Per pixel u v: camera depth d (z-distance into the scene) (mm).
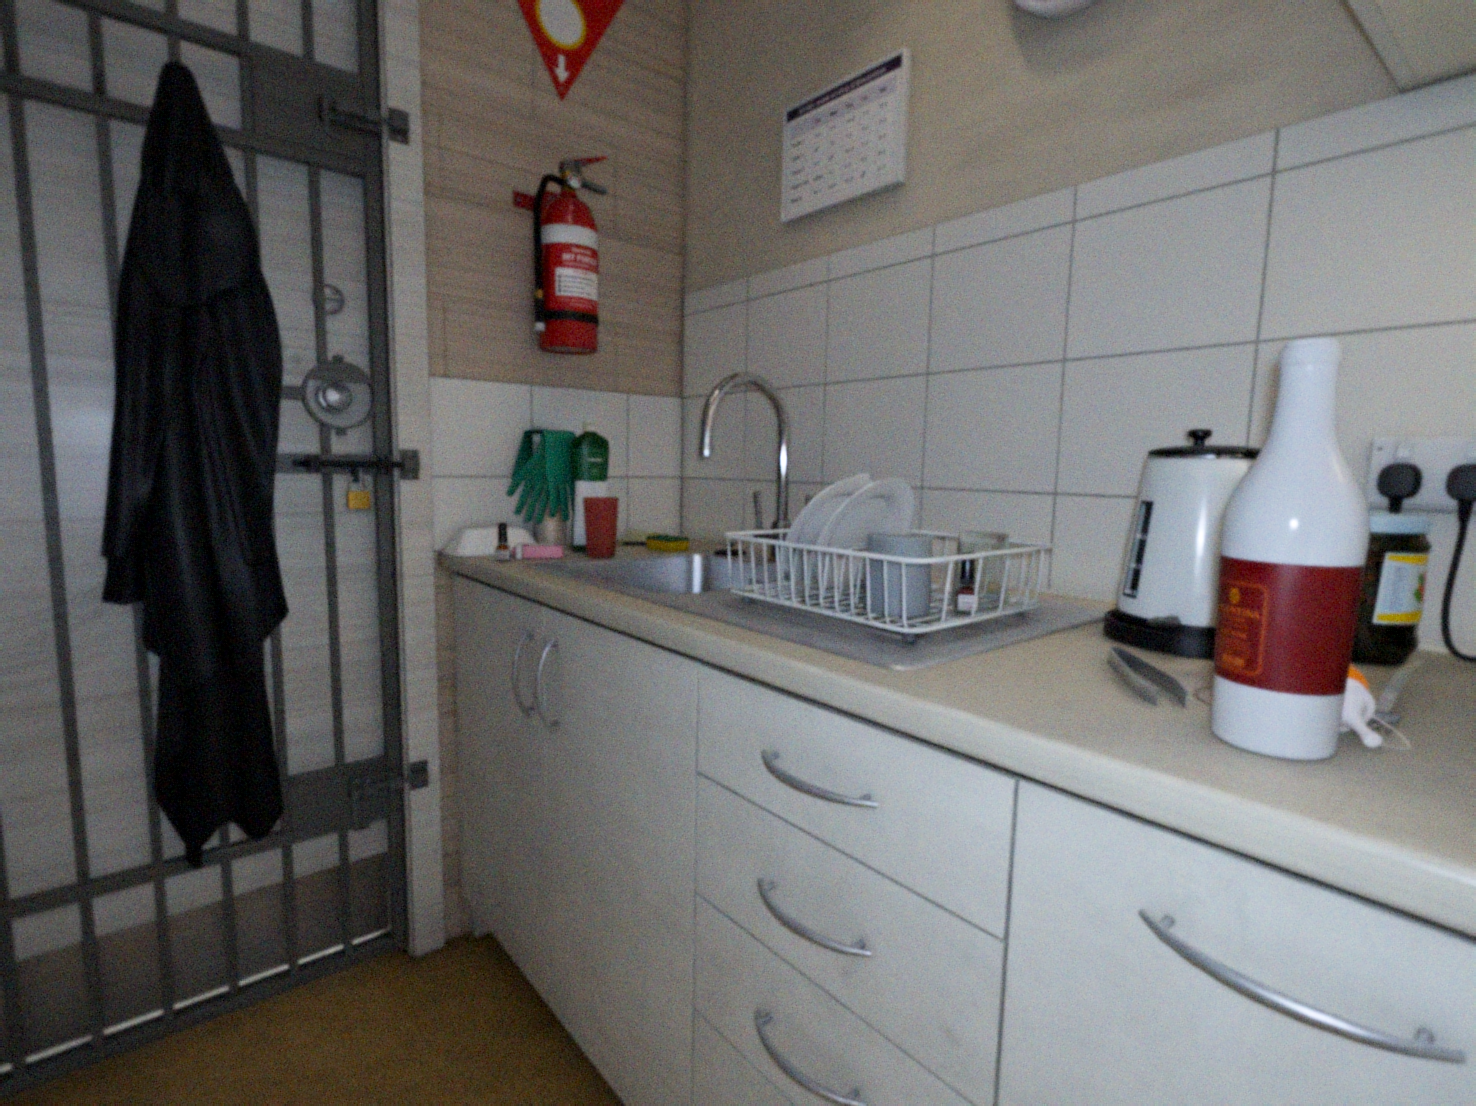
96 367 1242
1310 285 892
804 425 1563
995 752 562
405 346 1454
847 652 752
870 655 748
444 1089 1261
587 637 1121
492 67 1521
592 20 1645
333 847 1556
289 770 1489
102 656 1285
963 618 880
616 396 1773
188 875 1398
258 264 1261
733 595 1090
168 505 1194
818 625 913
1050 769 529
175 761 1295
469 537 1485
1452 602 812
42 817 1256
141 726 1330
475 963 1578
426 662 1542
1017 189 1177
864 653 755
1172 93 1000
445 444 1530
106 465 1263
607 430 1767
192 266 1203
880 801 692
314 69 1329
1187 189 986
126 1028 1376
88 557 1260
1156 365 1029
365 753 1578
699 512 1867
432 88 1453
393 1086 1265
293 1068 1299
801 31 1514
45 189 1182
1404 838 396
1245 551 507
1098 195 1075
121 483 1160
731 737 861
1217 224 962
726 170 1721
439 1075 1290
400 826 1562
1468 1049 390
